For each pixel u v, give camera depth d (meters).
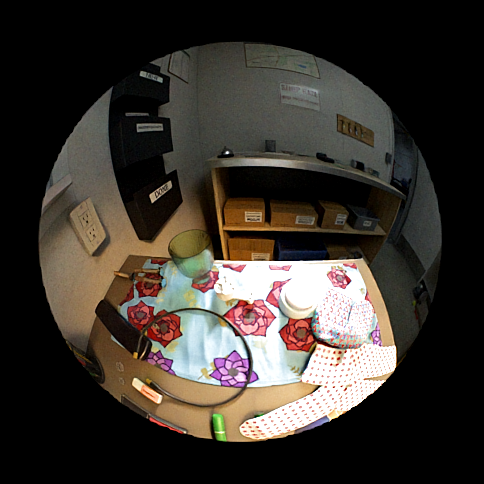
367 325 0.164
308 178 1.023
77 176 0.133
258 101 0.674
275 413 0.079
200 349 0.185
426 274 0.507
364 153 0.760
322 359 0.146
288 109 0.690
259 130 0.843
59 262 0.101
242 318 0.232
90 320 0.164
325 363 0.139
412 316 0.418
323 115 0.654
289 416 0.068
